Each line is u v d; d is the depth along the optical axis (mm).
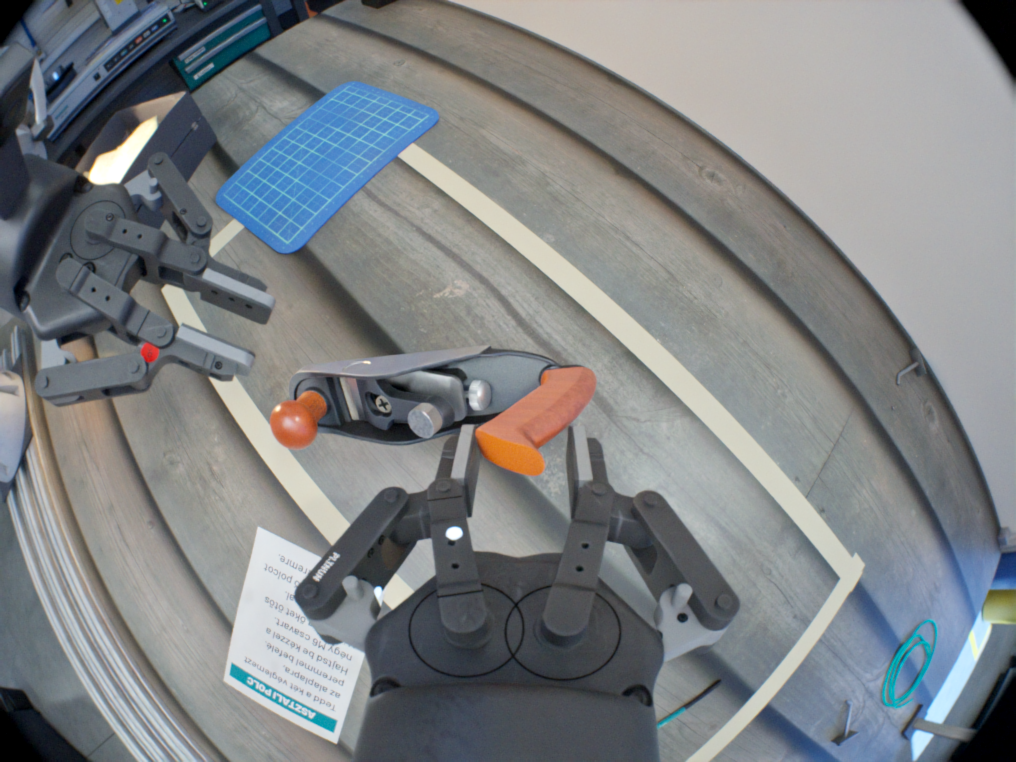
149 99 1384
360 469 412
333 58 612
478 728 61
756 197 508
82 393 119
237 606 367
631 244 481
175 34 873
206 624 358
